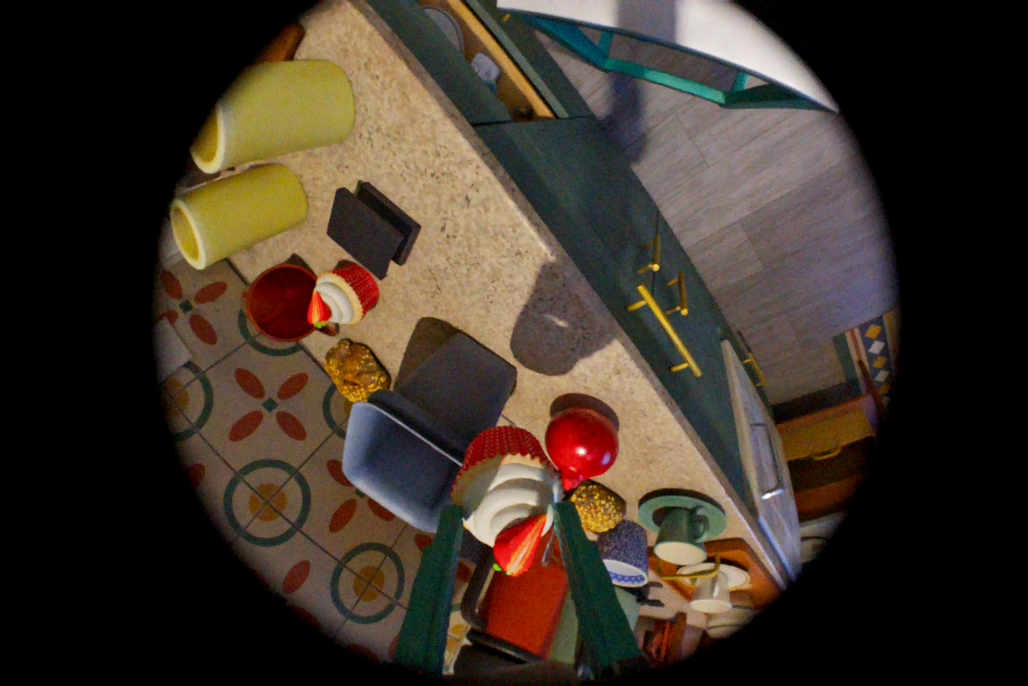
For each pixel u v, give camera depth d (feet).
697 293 2.739
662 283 1.952
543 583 1.431
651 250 2.109
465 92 1.099
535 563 1.496
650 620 2.177
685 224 3.365
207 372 1.342
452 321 1.206
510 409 1.355
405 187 0.978
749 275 3.379
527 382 1.235
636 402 1.098
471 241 0.997
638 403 1.097
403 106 0.845
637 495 1.367
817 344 3.449
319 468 1.546
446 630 0.351
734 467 1.568
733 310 3.639
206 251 0.860
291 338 1.287
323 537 1.418
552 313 1.030
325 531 1.437
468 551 1.620
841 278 3.013
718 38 0.879
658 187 3.275
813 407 3.851
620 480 1.351
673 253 2.677
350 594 1.375
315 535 1.398
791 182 2.792
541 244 0.922
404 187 0.979
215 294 1.491
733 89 2.287
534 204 1.106
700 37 0.897
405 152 0.916
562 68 2.999
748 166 2.873
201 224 0.821
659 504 1.318
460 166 0.883
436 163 0.902
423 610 0.346
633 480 1.322
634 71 2.475
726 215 3.171
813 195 2.766
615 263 1.464
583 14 0.975
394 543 1.648
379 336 1.415
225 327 1.477
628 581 1.424
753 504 1.566
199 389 1.288
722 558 1.395
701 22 0.871
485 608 1.374
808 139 2.549
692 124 2.871
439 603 0.360
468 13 1.881
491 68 1.986
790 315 3.416
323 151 1.012
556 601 1.411
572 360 1.101
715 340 2.488
